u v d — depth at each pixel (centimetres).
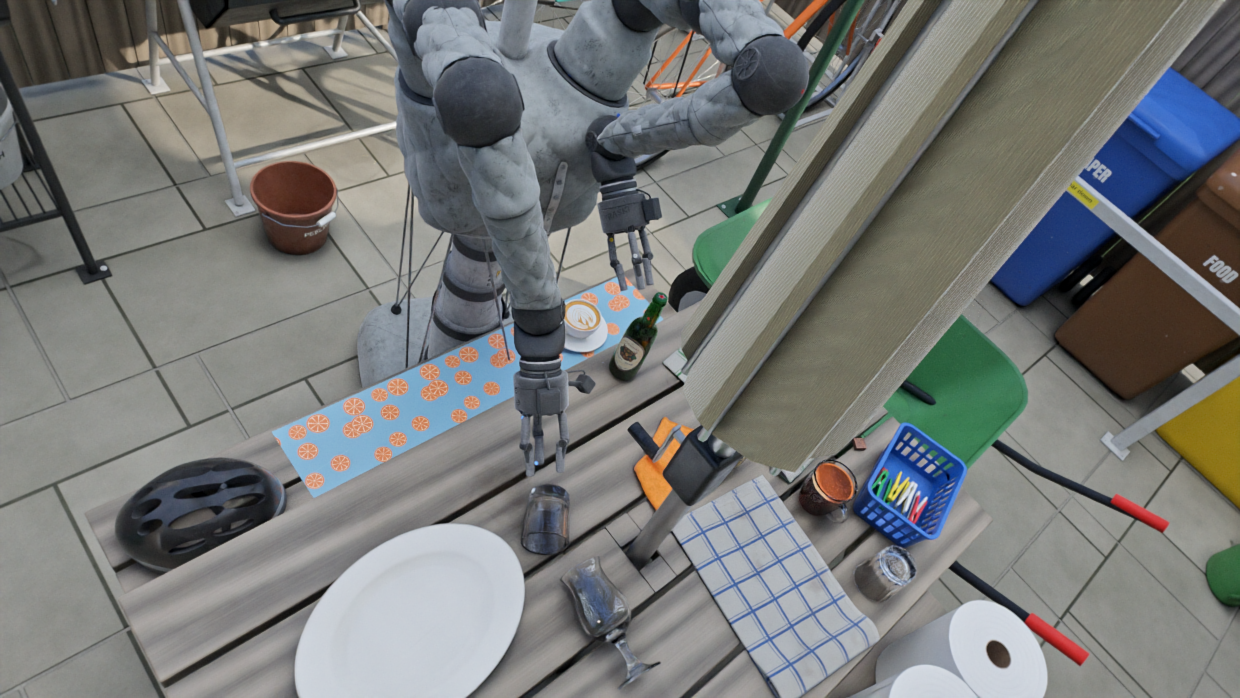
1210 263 256.1
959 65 51.1
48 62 235.1
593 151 129.6
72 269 210.6
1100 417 293.8
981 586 178.0
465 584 117.3
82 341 199.8
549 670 114.3
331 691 103.0
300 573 112.4
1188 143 246.1
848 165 61.0
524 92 130.4
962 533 150.2
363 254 240.9
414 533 117.7
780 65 99.5
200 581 108.1
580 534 128.1
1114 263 330.2
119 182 231.0
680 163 310.7
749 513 138.5
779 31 104.7
